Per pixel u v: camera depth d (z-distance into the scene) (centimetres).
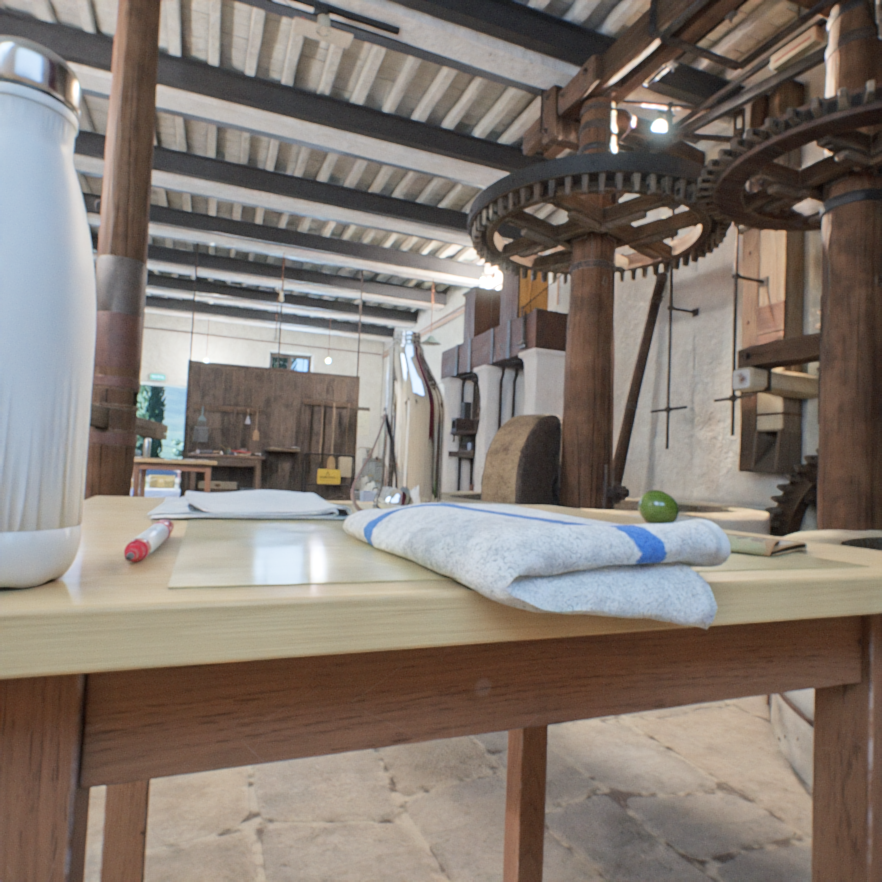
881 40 296.4
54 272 27.2
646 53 368.0
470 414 751.4
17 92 27.2
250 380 885.3
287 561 36.9
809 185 308.7
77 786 28.8
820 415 303.4
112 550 38.8
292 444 905.5
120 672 29.8
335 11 385.9
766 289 431.7
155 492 1267.1
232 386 875.7
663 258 443.5
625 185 342.1
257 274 964.1
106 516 59.7
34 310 26.4
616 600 30.3
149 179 317.4
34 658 23.6
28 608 23.8
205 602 26.1
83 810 30.9
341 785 144.6
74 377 28.2
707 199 340.3
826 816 52.2
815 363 422.2
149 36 315.3
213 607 26.1
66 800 28.2
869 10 212.3
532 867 100.9
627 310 607.8
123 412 305.3
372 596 28.9
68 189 28.5
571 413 401.2
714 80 476.7
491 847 123.4
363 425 1447.9
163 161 623.6
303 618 27.5
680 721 191.2
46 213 27.2
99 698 29.5
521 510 45.9
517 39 413.0
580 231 400.3
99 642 24.5
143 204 313.4
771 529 422.9
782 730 174.7
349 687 34.1
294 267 1016.2
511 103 519.6
